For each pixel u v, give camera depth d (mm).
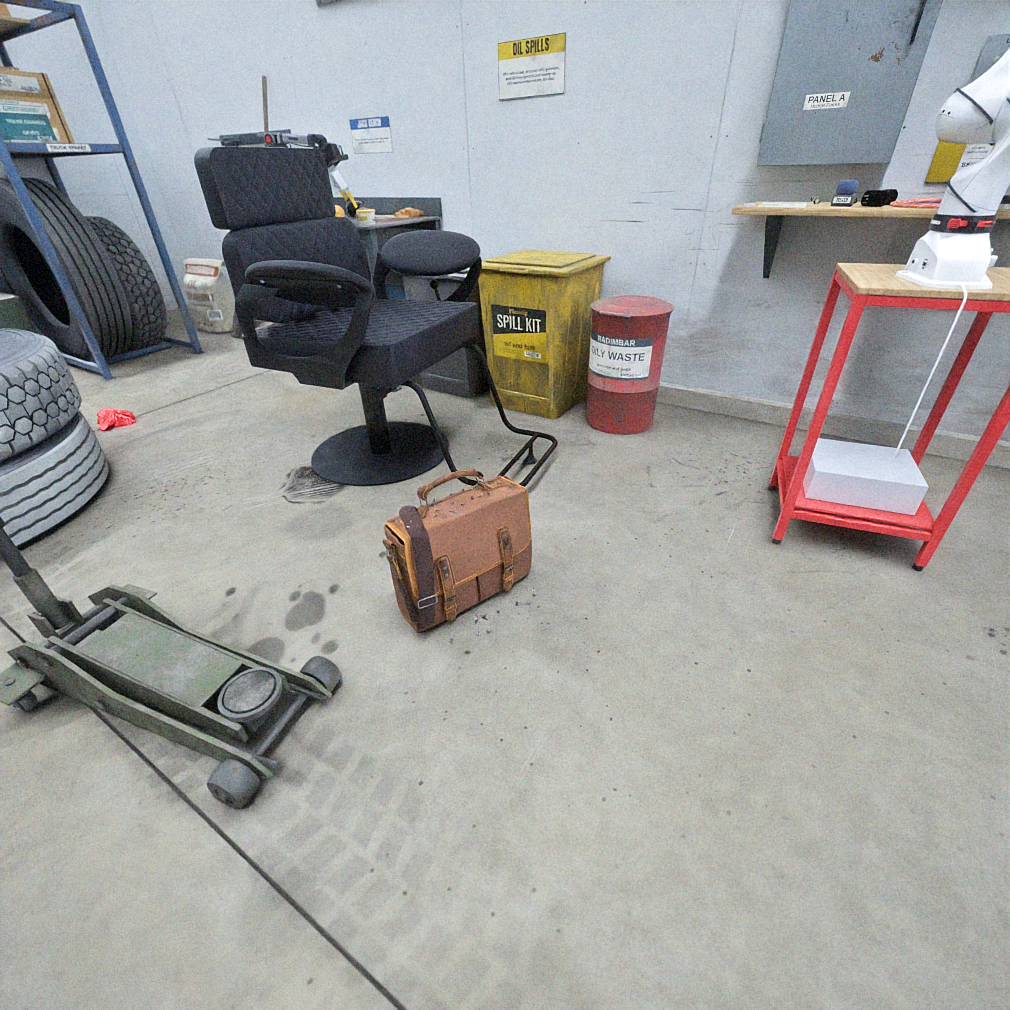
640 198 2270
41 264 3510
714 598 1459
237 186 1650
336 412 2646
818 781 1025
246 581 1568
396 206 2914
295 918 858
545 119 2322
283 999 774
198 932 845
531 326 2300
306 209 1912
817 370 2222
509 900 871
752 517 1783
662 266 2355
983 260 1169
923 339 1980
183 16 3126
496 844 944
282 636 1379
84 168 3643
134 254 3245
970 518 1747
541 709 1175
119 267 3176
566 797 1011
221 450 2315
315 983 789
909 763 1051
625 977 786
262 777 1059
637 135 2162
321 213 1981
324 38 2705
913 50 1567
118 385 3069
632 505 1864
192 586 1555
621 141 2204
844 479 1532
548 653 1309
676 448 2224
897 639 1320
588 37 2090
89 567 1643
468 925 844
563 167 2379
